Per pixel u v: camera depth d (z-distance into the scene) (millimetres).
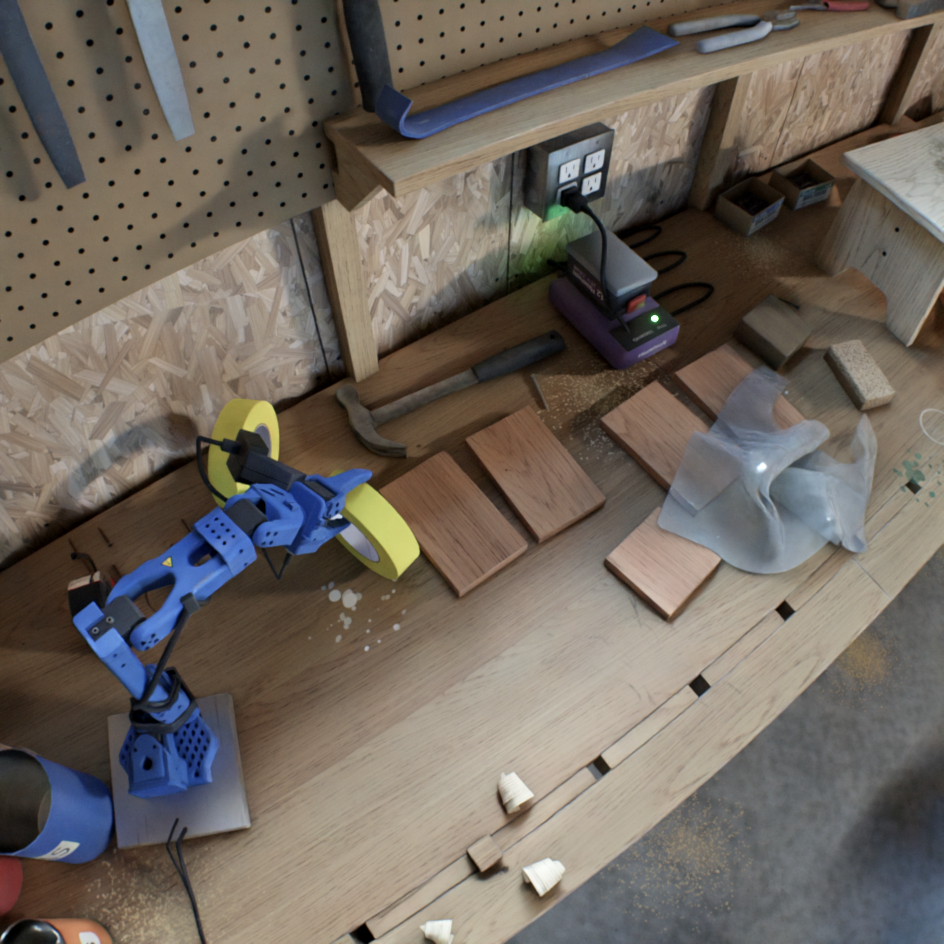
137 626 530
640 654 778
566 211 973
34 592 807
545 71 688
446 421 951
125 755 675
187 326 780
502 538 839
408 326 1028
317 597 814
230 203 651
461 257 987
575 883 646
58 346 684
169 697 604
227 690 751
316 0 546
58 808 559
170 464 923
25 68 419
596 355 1017
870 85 1319
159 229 622
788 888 1374
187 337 791
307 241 801
